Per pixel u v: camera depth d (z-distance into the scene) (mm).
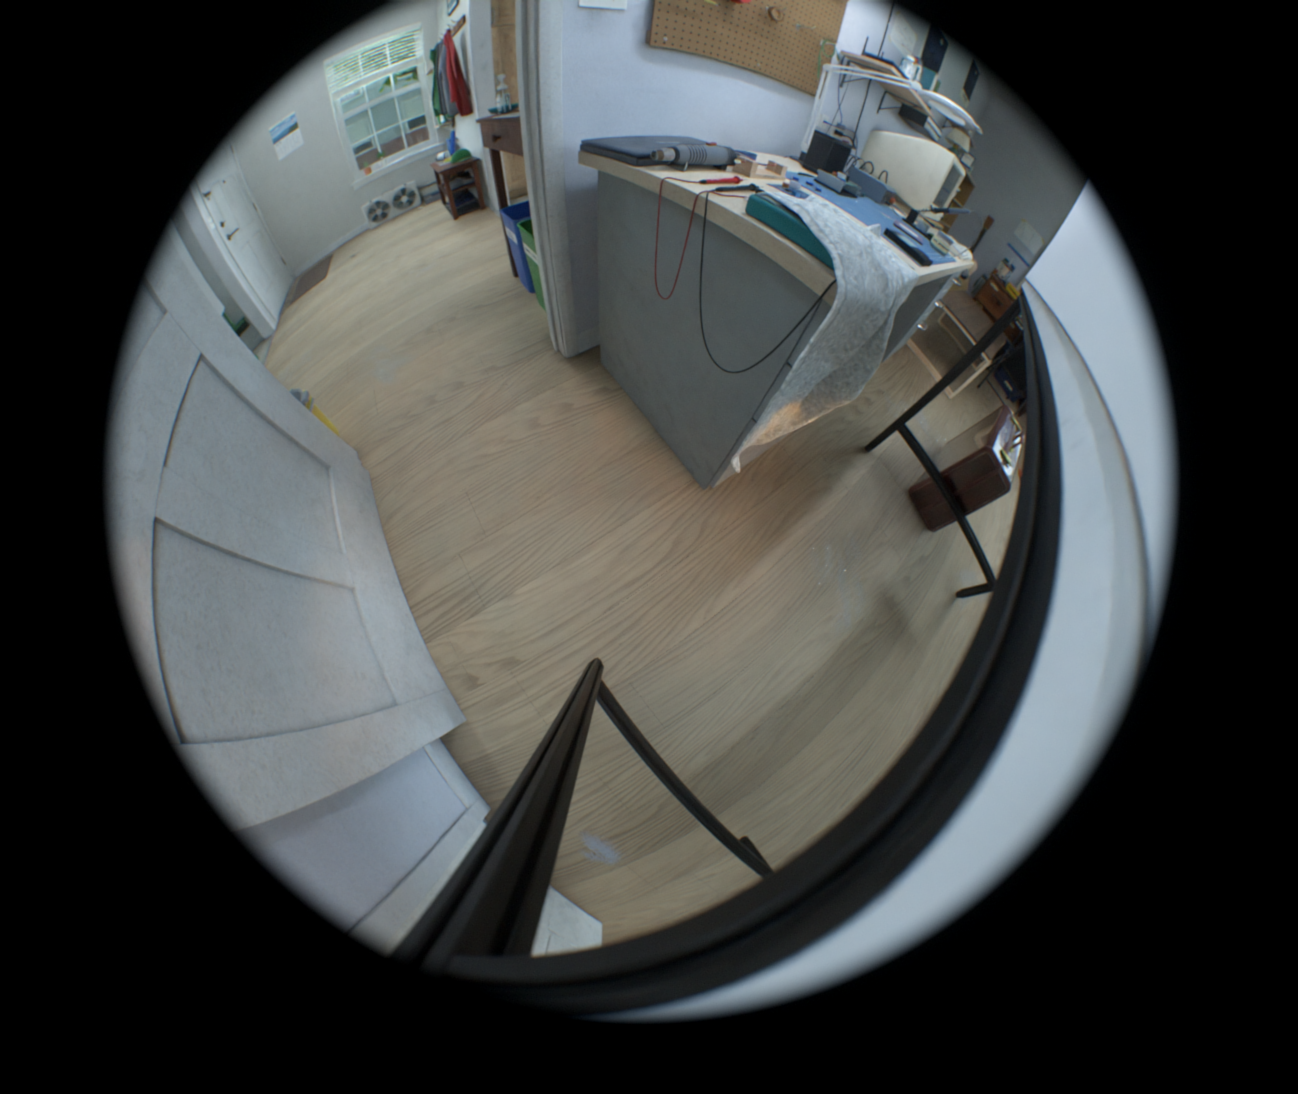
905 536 971
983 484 687
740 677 774
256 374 376
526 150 480
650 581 869
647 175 412
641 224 540
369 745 306
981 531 1008
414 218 1821
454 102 957
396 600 716
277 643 254
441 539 861
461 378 1094
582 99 382
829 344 376
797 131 635
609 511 938
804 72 367
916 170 536
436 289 1329
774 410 508
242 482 298
